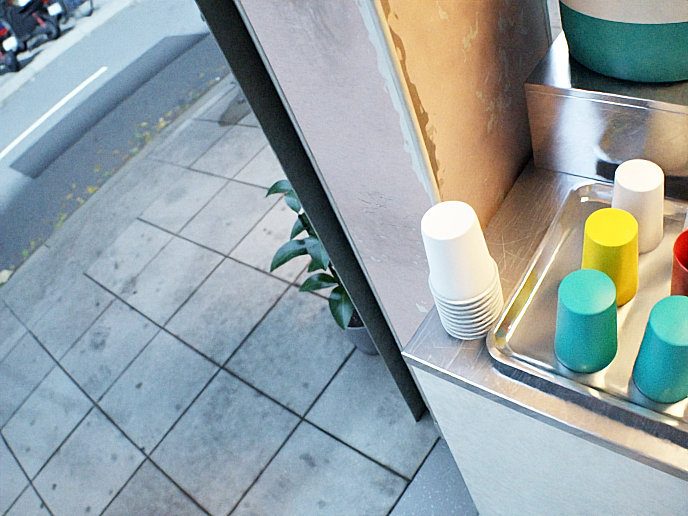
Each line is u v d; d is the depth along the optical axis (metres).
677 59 0.556
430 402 0.752
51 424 1.903
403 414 1.481
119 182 3.061
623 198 0.581
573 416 0.524
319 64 0.585
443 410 0.745
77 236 2.810
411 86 0.547
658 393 0.487
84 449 1.766
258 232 2.256
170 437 1.686
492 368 0.595
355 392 1.582
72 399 1.958
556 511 0.804
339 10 0.504
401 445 1.420
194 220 2.489
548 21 0.775
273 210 2.325
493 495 0.957
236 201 2.471
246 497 1.457
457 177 0.675
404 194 0.681
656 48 0.555
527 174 0.785
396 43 0.509
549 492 0.749
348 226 0.835
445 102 0.608
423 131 0.586
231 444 1.597
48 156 4.220
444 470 1.331
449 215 0.546
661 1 0.508
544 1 0.750
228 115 3.138
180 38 5.118
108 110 4.397
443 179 0.650
